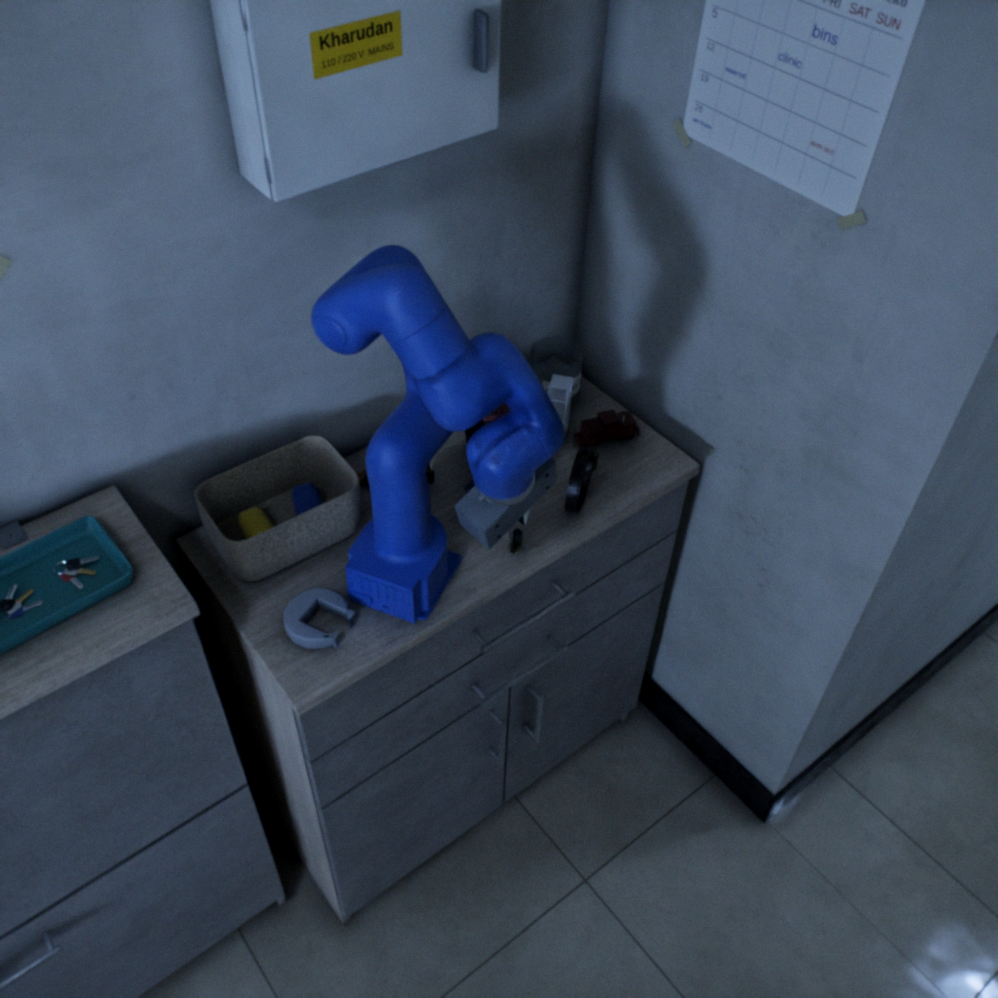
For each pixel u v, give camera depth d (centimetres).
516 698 168.0
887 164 114.2
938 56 104.0
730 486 162.9
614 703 200.3
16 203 103.2
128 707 122.1
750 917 185.6
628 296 163.1
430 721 152.5
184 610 116.4
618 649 184.4
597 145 153.3
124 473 133.1
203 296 124.5
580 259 168.1
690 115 135.1
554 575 150.0
